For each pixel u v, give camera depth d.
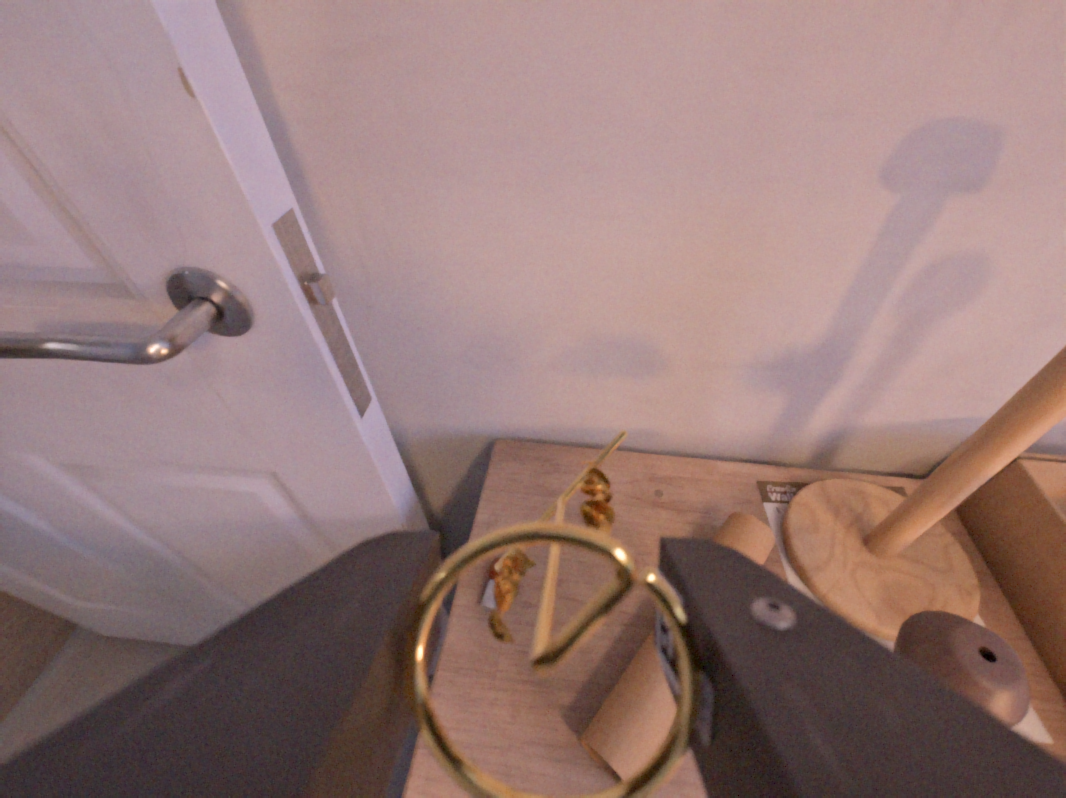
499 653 0.364
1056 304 0.335
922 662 0.233
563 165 0.316
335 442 0.391
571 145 0.306
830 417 0.448
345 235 0.380
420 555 0.087
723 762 0.061
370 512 0.477
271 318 0.297
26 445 0.455
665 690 0.308
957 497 0.319
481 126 0.305
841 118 0.274
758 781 0.051
